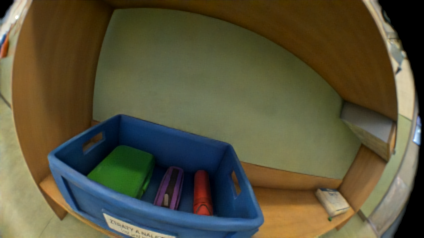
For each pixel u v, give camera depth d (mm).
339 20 64
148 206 144
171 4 258
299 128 431
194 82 388
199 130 445
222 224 146
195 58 360
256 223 153
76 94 301
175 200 281
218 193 371
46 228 153
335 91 355
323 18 94
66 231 211
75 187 153
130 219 169
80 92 318
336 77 255
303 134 440
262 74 368
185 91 399
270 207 396
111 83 387
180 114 426
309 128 429
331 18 77
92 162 275
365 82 128
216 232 173
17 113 89
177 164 450
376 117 154
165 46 345
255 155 478
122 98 408
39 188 162
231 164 350
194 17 307
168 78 384
